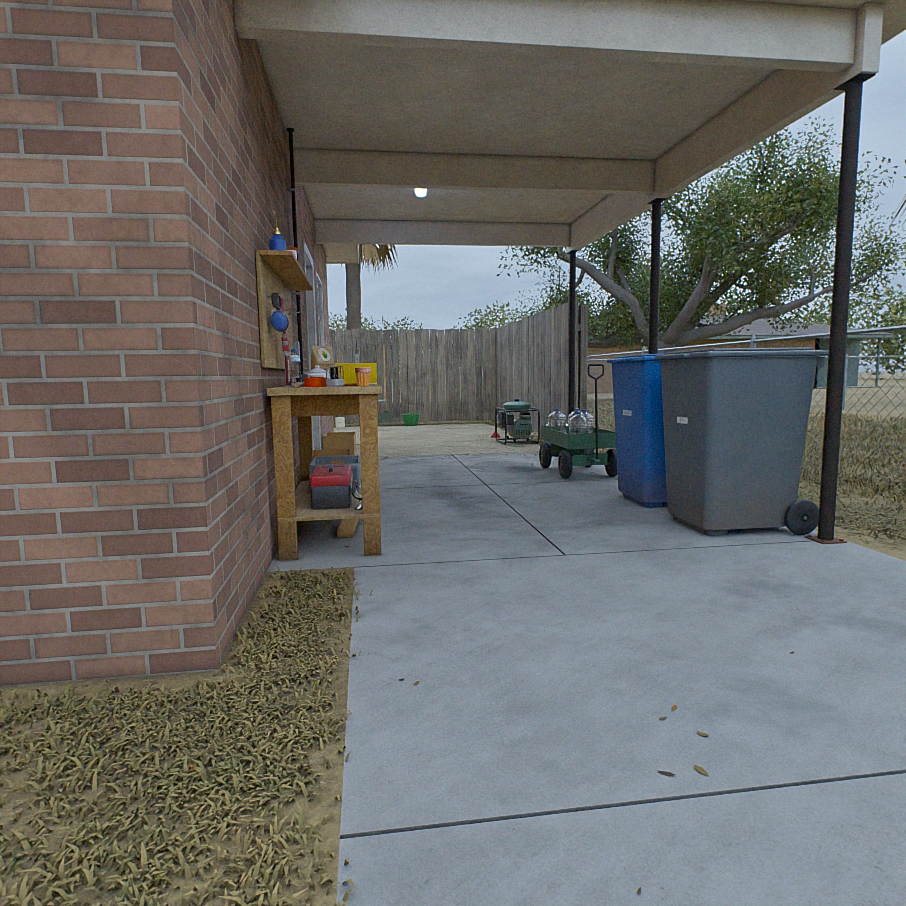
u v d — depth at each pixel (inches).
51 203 66.47
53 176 66.17
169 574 73.05
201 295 73.77
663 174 188.11
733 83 142.37
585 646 80.28
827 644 79.73
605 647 79.89
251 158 111.71
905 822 48.24
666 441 146.18
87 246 67.47
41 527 70.40
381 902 41.66
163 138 67.20
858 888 42.17
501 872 44.01
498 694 68.56
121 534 71.72
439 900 41.74
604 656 77.35
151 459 71.16
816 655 76.71
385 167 182.18
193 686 70.38
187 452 71.62
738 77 139.50
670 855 45.31
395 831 48.50
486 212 251.64
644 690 68.92
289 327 153.56
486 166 186.19
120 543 71.83
